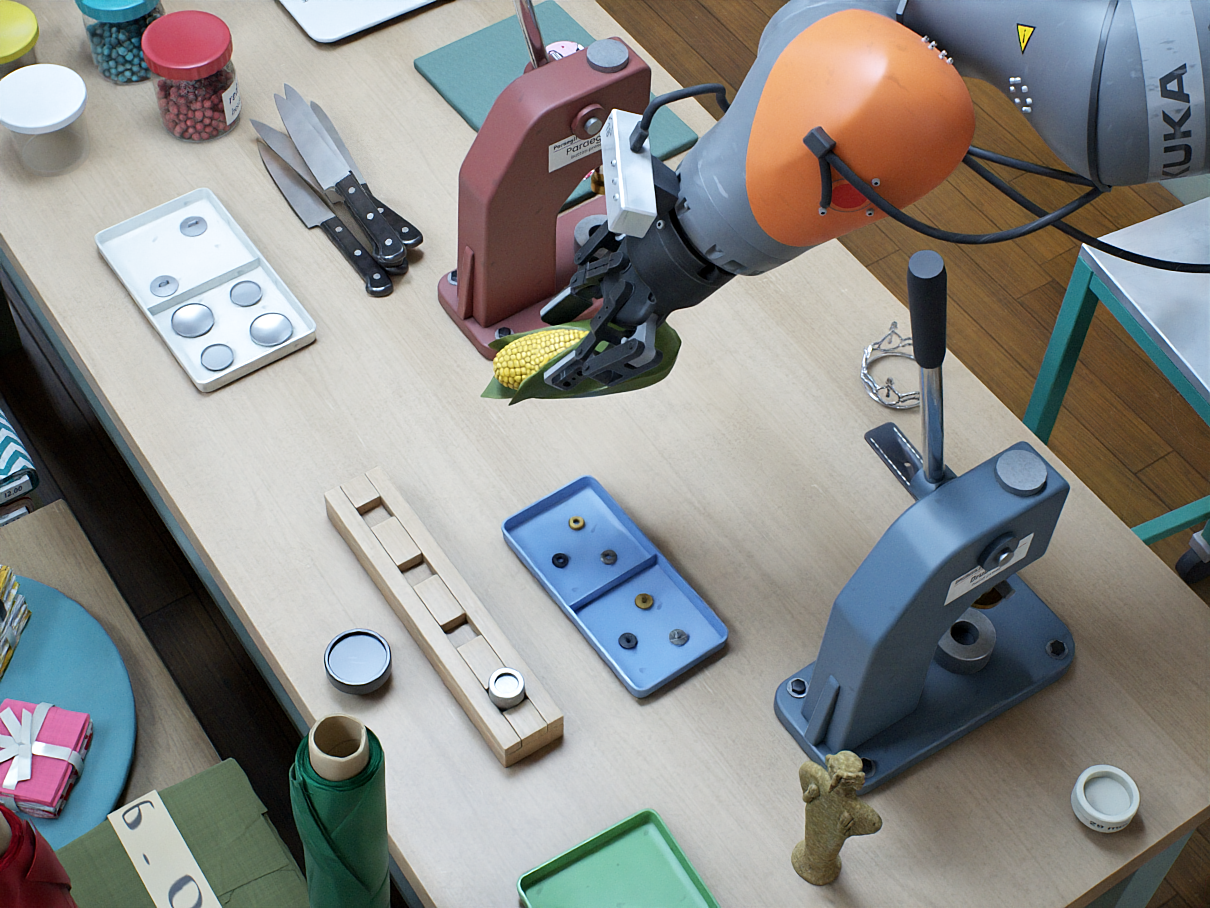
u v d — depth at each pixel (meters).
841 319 1.665
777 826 1.359
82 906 1.540
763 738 1.404
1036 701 1.429
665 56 3.224
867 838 1.355
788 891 1.328
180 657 2.464
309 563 1.491
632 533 1.509
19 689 1.823
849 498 1.543
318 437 1.570
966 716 1.399
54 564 1.958
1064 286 2.913
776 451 1.572
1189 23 1.094
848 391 1.614
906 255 2.946
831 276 1.697
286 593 1.473
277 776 2.360
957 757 1.398
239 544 1.501
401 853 1.341
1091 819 1.341
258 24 1.893
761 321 1.662
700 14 3.295
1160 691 1.437
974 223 2.993
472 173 1.518
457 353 1.630
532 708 1.379
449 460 1.558
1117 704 1.429
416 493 1.536
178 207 1.721
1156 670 1.448
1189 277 1.775
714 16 3.293
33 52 1.859
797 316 1.666
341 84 1.841
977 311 2.876
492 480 1.546
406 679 1.428
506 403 1.597
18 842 1.063
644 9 3.300
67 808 1.747
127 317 1.647
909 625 1.263
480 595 1.476
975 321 2.863
